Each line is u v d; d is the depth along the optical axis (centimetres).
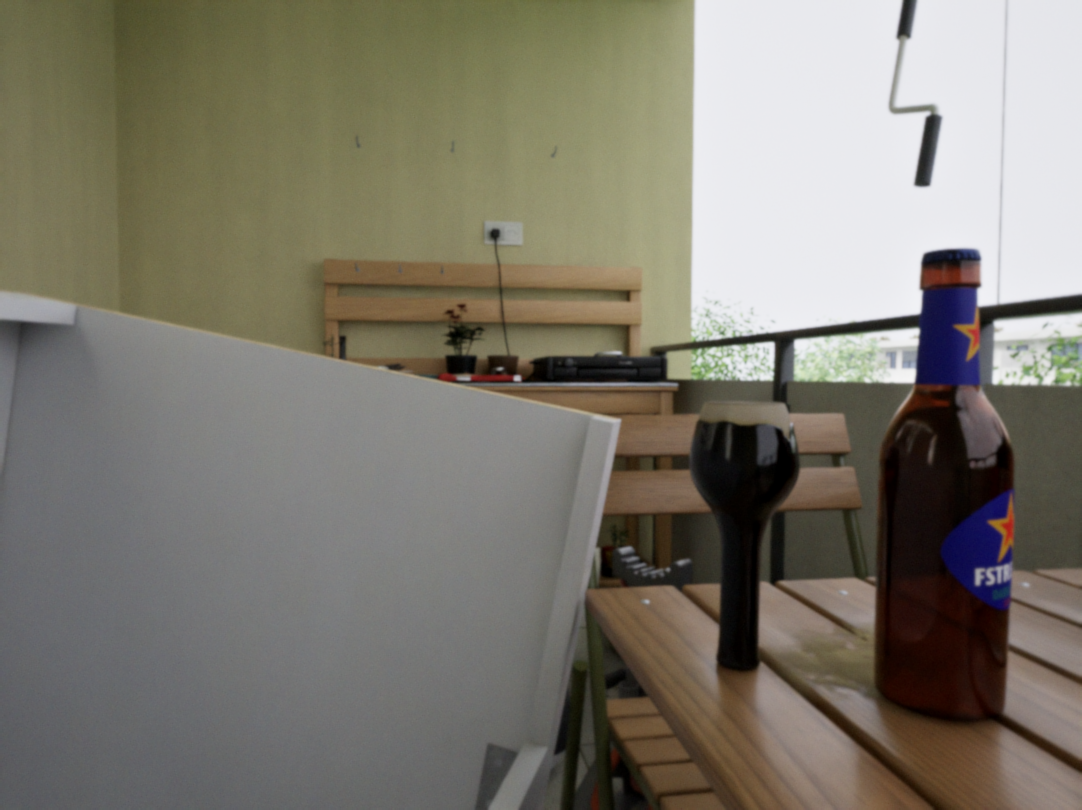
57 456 69.2
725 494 39.7
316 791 63.8
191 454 65.6
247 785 65.5
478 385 233.7
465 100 273.8
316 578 63.0
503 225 277.2
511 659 59.0
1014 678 40.4
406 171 271.5
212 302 262.8
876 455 148.0
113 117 253.4
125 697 68.4
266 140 263.4
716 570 229.9
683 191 288.4
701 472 40.4
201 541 65.7
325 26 264.9
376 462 61.2
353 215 269.2
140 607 67.5
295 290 267.1
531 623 58.5
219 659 65.7
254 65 261.7
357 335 271.1
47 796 71.0
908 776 30.9
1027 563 110.9
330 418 62.1
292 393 62.9
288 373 62.9
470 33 273.1
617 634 47.5
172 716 67.2
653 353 289.2
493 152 276.2
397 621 61.3
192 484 65.7
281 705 64.3
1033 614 51.4
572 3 278.5
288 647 63.9
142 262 258.6
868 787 29.6
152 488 66.7
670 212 287.9
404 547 60.9
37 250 203.6
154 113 257.2
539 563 58.1
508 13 274.9
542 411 57.6
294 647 63.8
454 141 273.8
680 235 288.9
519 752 54.8
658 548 247.6
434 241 274.1
